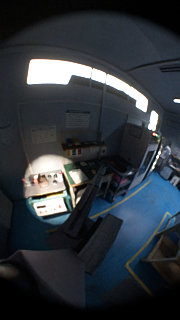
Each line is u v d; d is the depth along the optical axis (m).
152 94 1.589
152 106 1.921
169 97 1.243
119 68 0.897
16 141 0.837
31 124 0.869
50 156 1.289
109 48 0.419
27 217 0.991
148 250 0.654
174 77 0.494
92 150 1.275
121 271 0.416
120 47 0.365
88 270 0.119
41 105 0.809
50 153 1.263
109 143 1.822
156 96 1.594
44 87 0.679
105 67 0.821
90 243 0.233
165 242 0.609
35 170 1.241
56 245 0.274
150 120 2.218
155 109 2.079
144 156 1.421
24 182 1.198
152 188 2.159
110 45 0.359
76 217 0.364
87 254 0.184
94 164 1.526
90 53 0.556
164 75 0.597
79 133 1.359
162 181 2.486
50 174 1.164
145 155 1.427
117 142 1.934
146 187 2.204
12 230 0.616
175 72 0.381
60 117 1.056
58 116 1.032
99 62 0.700
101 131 1.476
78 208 0.420
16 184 1.103
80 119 1.228
